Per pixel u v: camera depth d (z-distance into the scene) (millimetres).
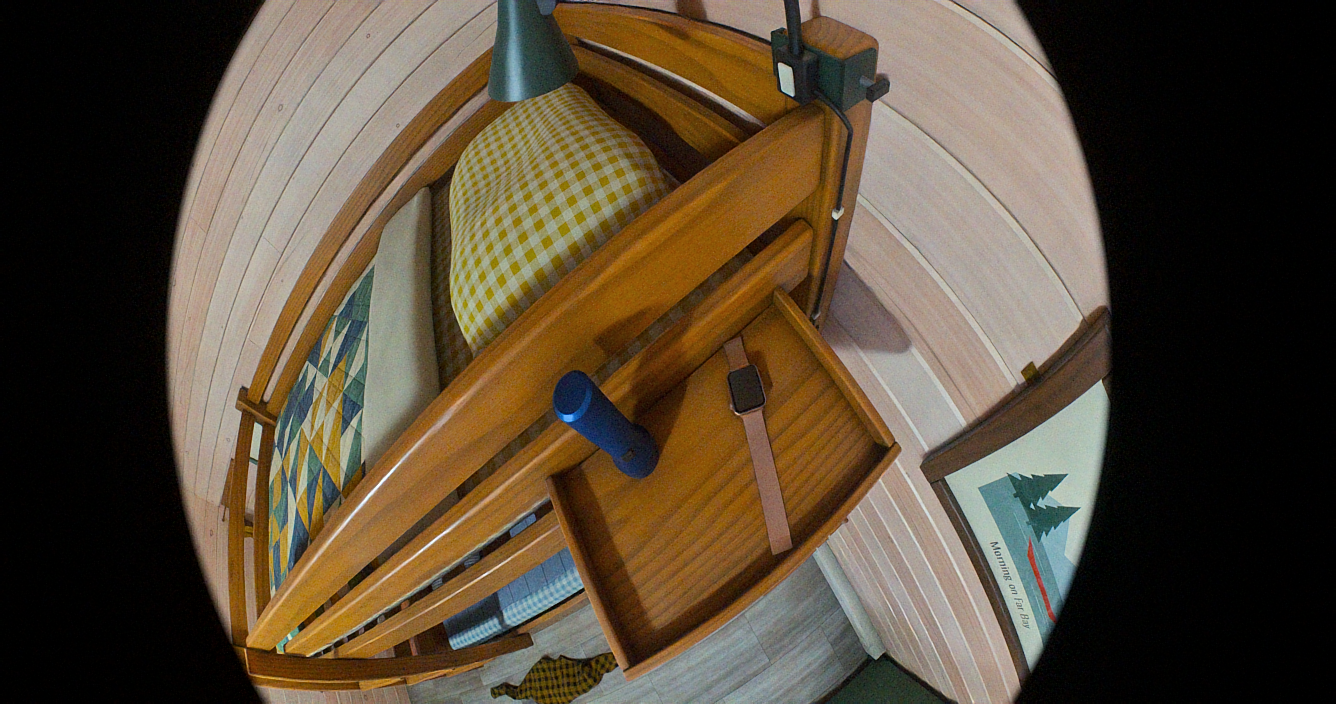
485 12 712
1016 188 128
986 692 253
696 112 481
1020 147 108
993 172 146
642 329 284
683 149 752
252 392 779
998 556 240
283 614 241
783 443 318
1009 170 128
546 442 336
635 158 487
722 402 357
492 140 658
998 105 111
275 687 318
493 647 1144
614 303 246
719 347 383
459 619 1327
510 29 179
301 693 772
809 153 247
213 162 322
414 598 567
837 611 1255
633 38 490
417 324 561
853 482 278
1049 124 71
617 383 337
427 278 661
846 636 1181
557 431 337
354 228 872
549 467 353
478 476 462
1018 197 129
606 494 357
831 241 336
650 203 472
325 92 548
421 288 618
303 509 560
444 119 826
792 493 297
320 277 827
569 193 465
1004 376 205
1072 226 80
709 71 377
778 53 204
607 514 348
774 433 326
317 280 823
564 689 1418
